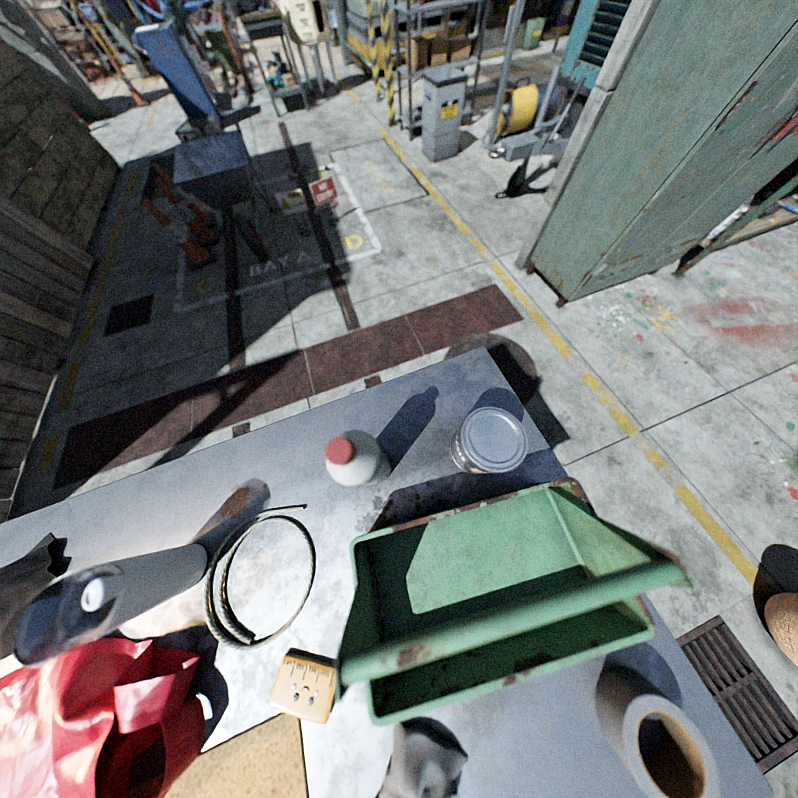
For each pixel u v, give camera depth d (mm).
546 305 1708
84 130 2736
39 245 1834
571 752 300
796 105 848
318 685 332
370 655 219
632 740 272
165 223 1849
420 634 227
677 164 913
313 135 3251
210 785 303
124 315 1929
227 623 368
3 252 1619
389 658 215
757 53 691
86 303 2013
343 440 250
